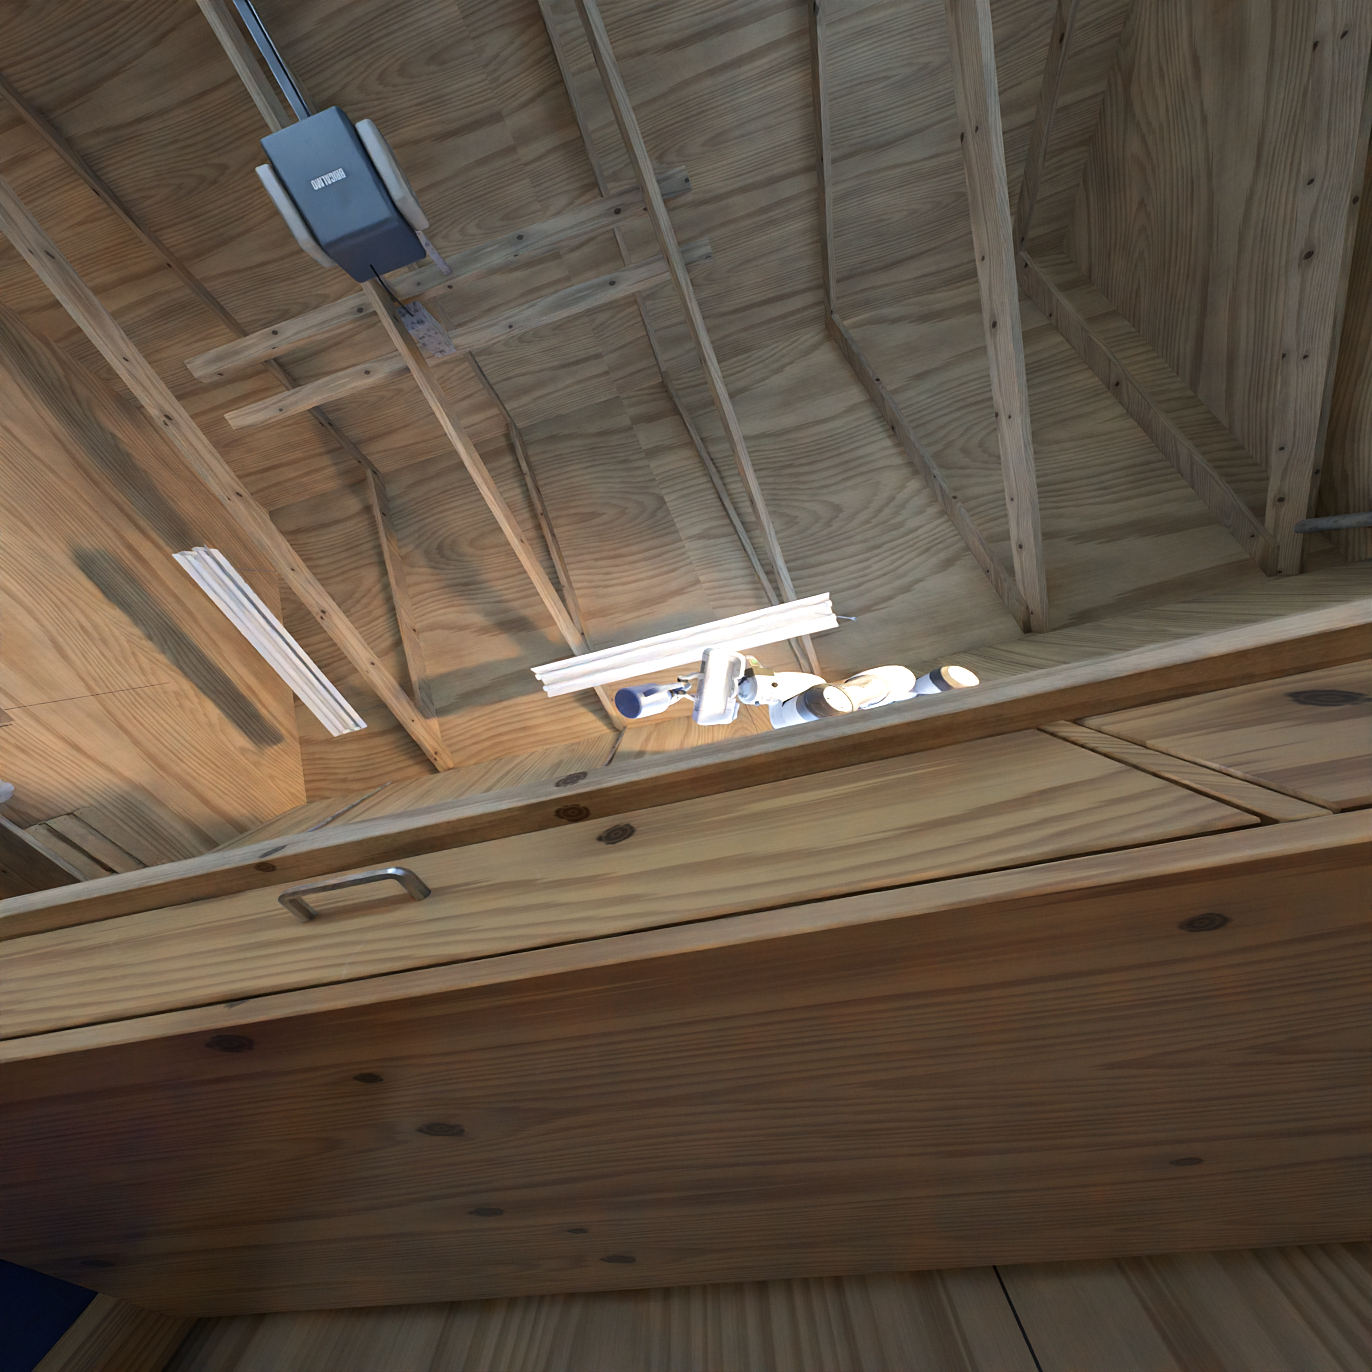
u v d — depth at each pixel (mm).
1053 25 1938
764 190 2235
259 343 1753
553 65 1871
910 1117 236
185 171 1978
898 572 2321
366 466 2987
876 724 298
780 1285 375
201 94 1828
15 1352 436
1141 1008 193
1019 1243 308
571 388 2834
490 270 1662
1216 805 183
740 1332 357
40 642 1874
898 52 1948
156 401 1753
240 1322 440
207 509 2802
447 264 1643
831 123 2087
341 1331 416
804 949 180
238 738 2438
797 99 2019
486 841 342
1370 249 1601
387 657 2771
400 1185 282
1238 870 158
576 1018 202
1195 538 2106
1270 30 1612
